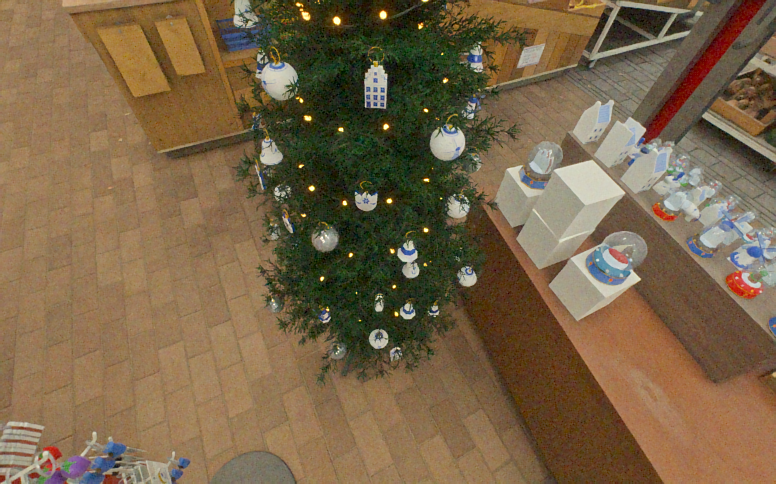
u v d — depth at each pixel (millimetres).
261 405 1474
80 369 1511
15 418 1393
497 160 2448
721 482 823
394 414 1485
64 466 405
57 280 1738
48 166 2163
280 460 1356
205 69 1880
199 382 1510
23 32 3023
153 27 1684
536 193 1115
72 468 410
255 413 1455
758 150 2479
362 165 669
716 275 898
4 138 2279
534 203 1153
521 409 1399
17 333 1584
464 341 1686
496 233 1234
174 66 1796
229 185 2165
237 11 636
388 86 714
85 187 2087
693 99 1558
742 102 2613
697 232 978
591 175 952
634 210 1048
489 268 1363
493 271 1340
